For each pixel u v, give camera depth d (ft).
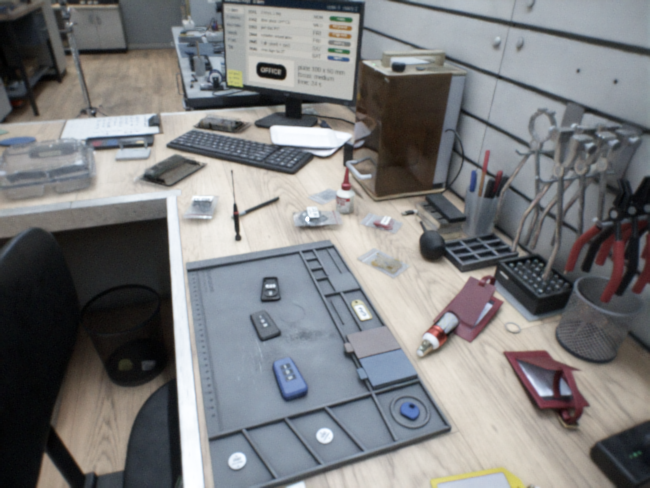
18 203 3.365
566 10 2.398
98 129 4.752
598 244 1.822
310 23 4.460
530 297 2.433
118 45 21.587
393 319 2.400
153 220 5.837
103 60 20.548
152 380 5.287
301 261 2.814
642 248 2.188
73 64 19.679
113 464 4.404
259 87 5.007
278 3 4.503
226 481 1.626
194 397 1.942
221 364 2.090
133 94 15.788
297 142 4.455
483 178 3.082
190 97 5.483
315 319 2.368
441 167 3.583
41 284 2.315
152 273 6.256
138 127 4.839
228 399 1.927
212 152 4.216
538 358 2.124
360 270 2.767
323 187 3.745
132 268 6.115
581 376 2.101
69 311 2.574
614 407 1.957
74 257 5.763
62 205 3.358
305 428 1.819
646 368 2.153
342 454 1.728
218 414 1.854
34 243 2.292
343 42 4.410
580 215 2.221
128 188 3.628
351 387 2.000
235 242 2.994
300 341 2.230
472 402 1.961
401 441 1.755
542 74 2.622
